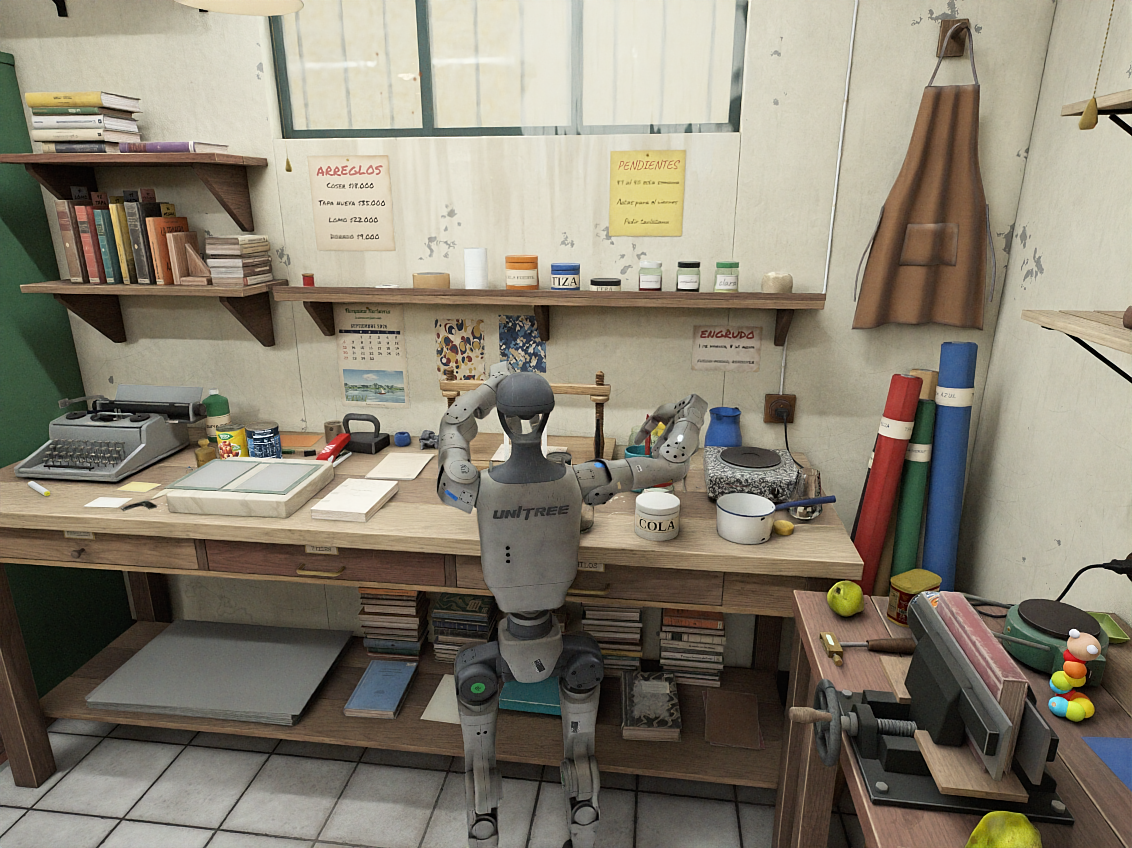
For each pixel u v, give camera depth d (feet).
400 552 5.599
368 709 6.795
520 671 4.904
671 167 6.484
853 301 6.621
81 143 6.512
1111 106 3.478
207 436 7.465
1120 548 4.694
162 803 6.727
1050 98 5.773
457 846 6.256
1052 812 3.130
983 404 6.711
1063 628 4.044
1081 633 3.725
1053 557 5.460
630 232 6.701
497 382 5.229
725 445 6.699
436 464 6.791
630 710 6.680
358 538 5.422
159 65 6.846
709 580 5.308
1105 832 3.083
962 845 3.016
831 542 5.219
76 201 6.783
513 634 4.923
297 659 7.487
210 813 6.612
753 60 6.150
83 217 6.667
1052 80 5.756
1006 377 6.293
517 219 6.814
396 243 7.042
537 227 6.811
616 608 7.130
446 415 5.051
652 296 6.288
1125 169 4.801
